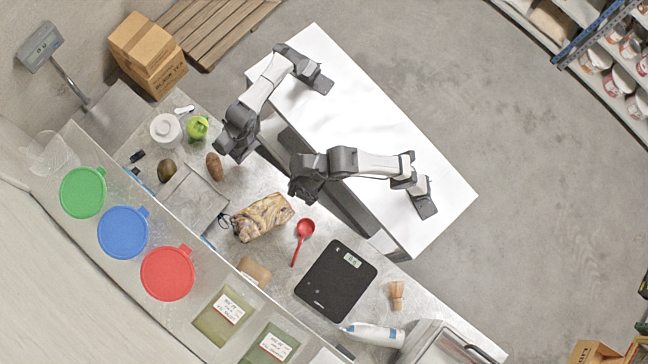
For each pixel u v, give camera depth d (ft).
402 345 5.458
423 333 5.135
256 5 9.194
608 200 9.306
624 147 9.632
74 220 4.088
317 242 5.788
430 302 5.742
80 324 2.433
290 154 8.376
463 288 8.647
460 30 9.813
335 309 5.555
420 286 5.775
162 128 5.597
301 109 6.166
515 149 9.332
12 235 2.694
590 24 8.148
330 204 8.274
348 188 6.077
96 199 3.807
